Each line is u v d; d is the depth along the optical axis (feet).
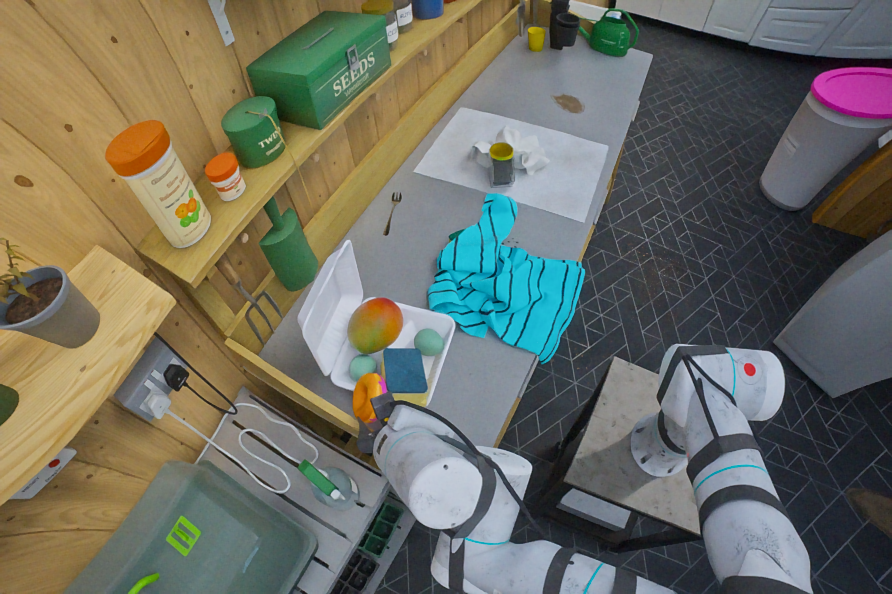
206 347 3.239
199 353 3.182
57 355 1.728
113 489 2.692
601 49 5.714
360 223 4.211
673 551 5.097
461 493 1.794
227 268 2.707
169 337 2.838
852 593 4.775
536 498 5.676
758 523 1.444
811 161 7.045
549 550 1.807
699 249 7.665
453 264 3.723
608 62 5.623
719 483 1.647
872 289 4.734
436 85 4.615
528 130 4.798
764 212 8.100
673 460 2.917
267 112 2.390
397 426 2.187
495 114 4.991
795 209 8.009
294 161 2.583
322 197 3.978
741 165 8.857
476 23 5.273
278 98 2.644
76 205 1.924
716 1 10.899
